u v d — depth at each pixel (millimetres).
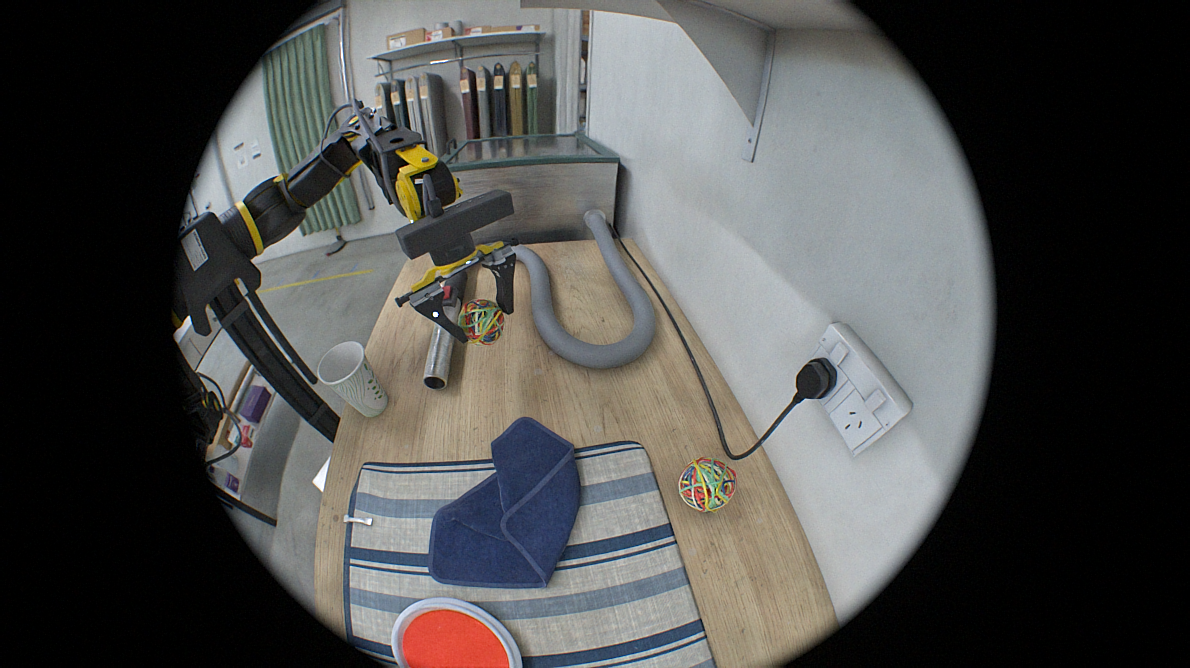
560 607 216
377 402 375
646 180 692
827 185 231
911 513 123
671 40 430
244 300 280
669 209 600
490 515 286
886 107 134
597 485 332
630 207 831
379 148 256
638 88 629
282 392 367
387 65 1759
